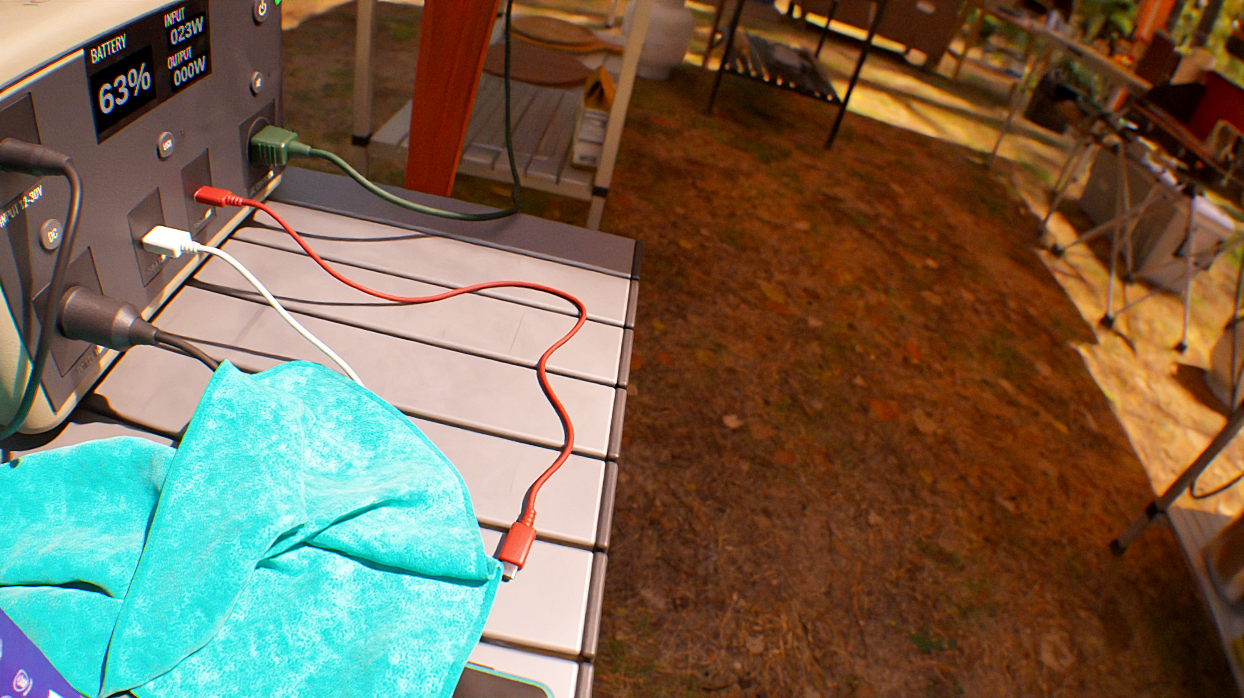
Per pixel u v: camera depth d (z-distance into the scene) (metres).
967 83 5.114
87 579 0.212
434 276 0.449
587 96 1.216
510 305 0.443
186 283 0.390
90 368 0.285
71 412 0.289
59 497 0.237
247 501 0.242
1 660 0.146
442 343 0.403
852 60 4.356
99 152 0.258
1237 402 1.913
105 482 0.247
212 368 0.276
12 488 0.227
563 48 1.865
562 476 0.346
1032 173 3.428
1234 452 1.694
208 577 0.220
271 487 0.250
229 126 0.374
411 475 0.308
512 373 0.396
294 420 0.281
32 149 0.193
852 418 1.397
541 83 1.603
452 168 0.649
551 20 2.052
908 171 2.752
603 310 0.462
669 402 1.312
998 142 3.074
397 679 0.231
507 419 0.367
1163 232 2.524
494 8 0.549
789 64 2.547
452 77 0.585
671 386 1.350
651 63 2.790
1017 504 1.295
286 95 2.023
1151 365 1.985
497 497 0.326
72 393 0.273
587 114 1.228
